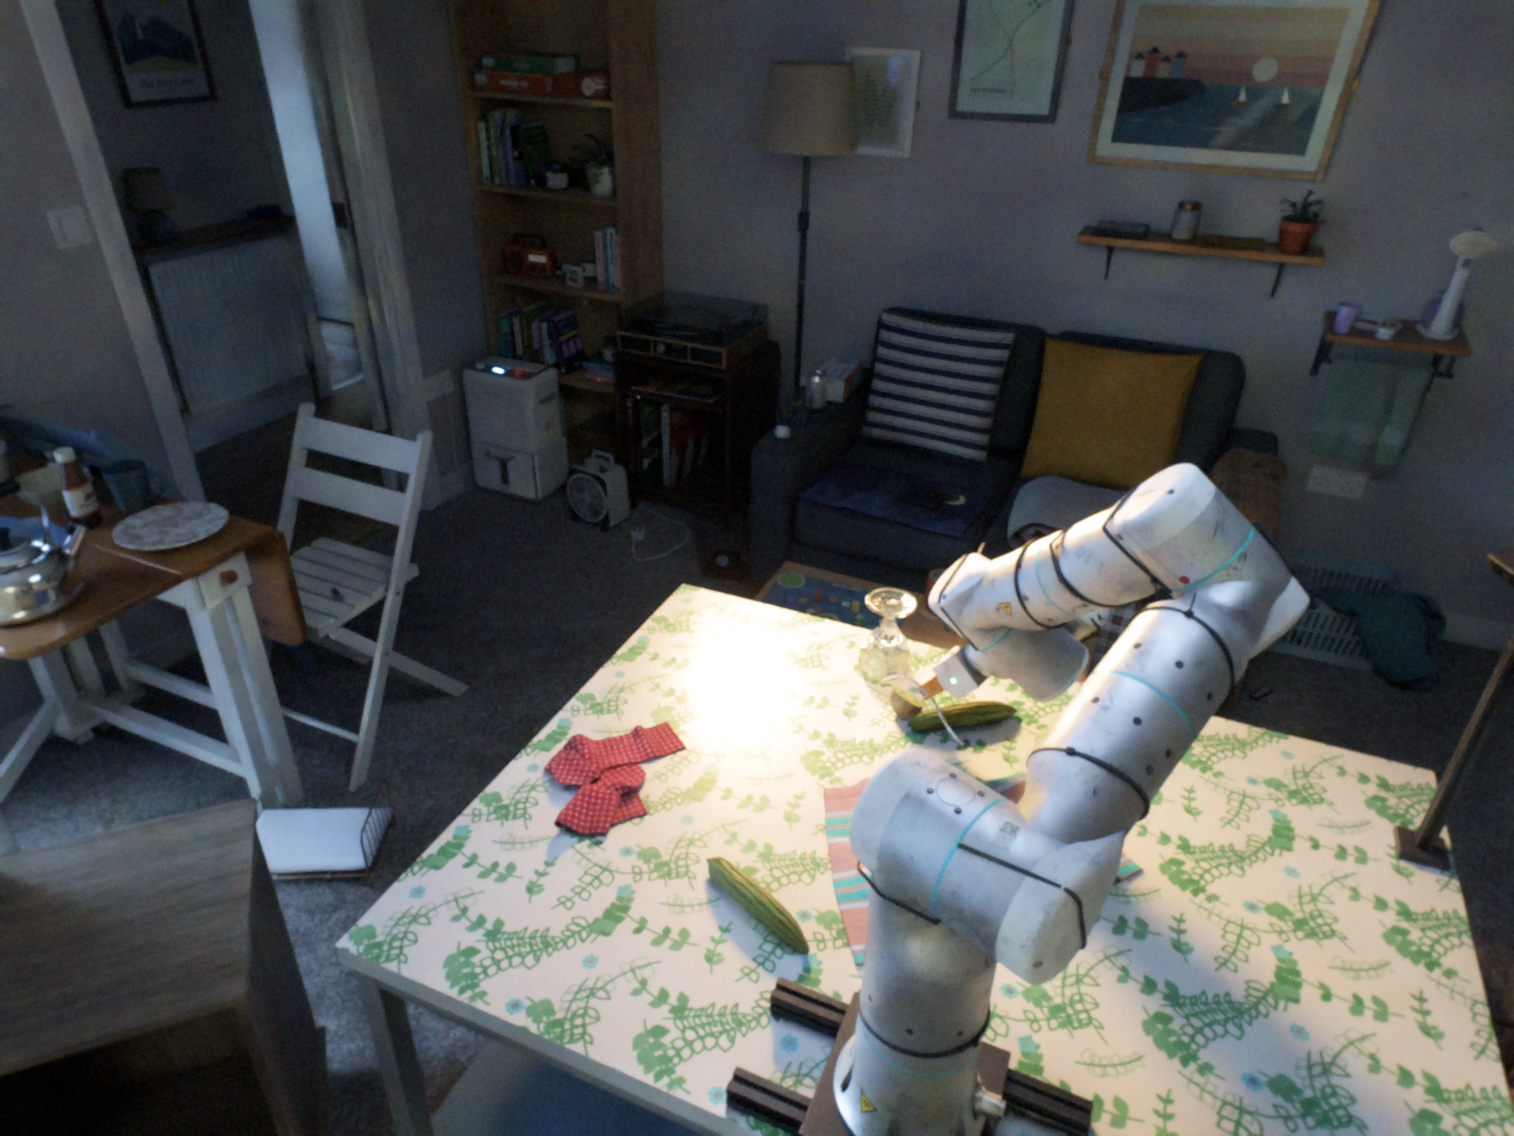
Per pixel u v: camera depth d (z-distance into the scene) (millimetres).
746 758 1595
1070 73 2919
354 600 2437
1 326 2361
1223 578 970
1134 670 905
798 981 1245
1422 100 2621
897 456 3217
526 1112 1587
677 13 3321
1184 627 919
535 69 3345
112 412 2639
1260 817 1504
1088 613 1174
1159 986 1251
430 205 3484
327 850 2244
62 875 1469
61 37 2331
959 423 3104
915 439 3181
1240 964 1282
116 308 2588
